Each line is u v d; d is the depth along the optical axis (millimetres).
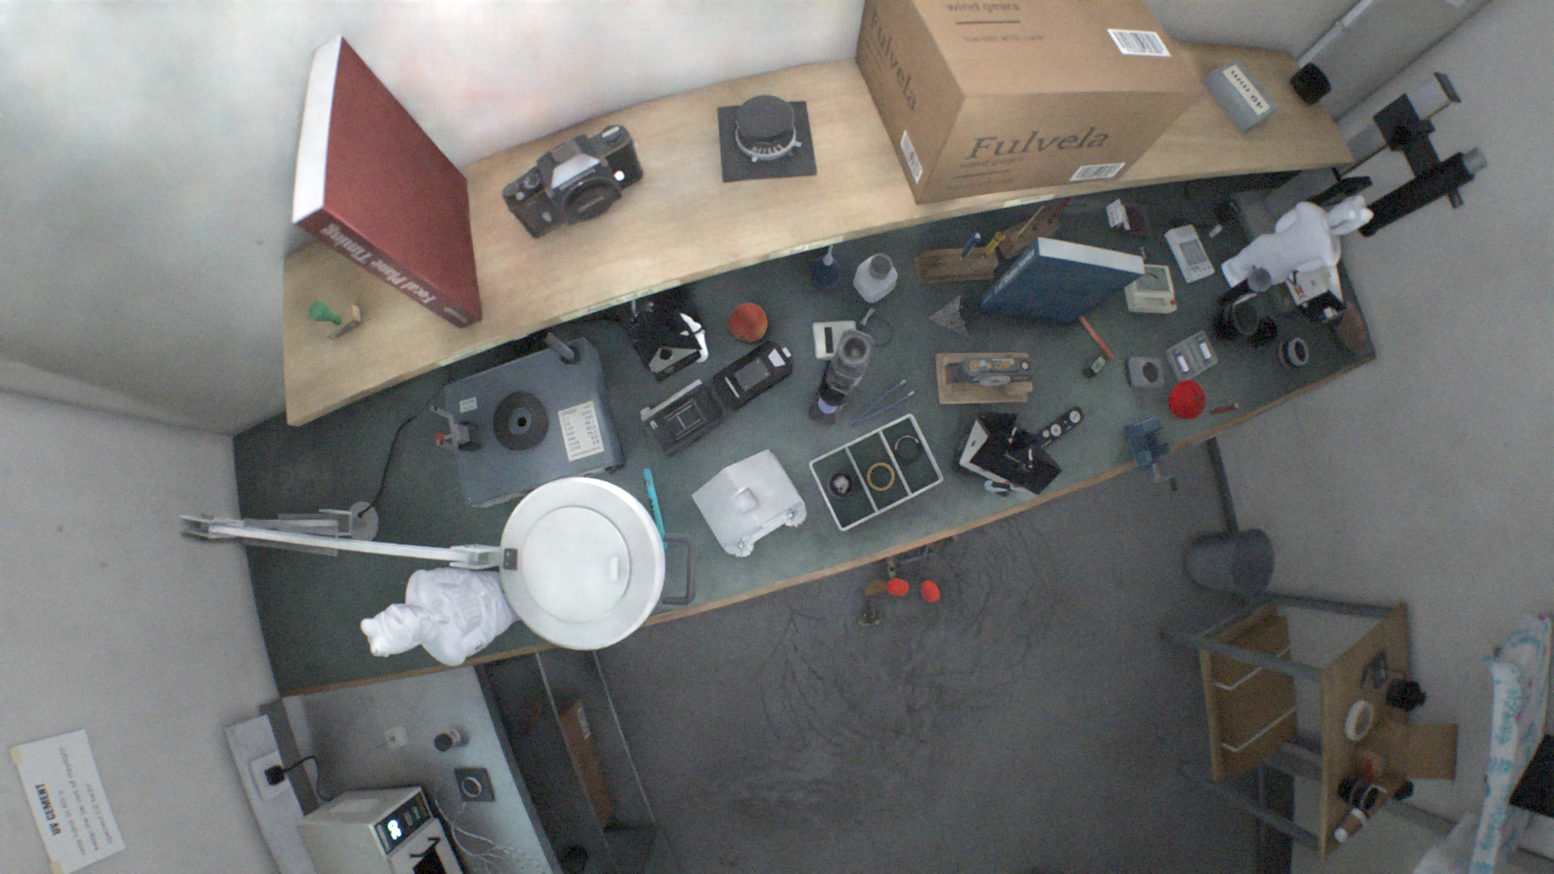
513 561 600
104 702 484
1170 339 1001
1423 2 404
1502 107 418
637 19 461
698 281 1015
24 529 411
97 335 465
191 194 391
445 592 694
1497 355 621
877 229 571
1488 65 406
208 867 541
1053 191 569
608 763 1614
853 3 506
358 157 345
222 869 568
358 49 359
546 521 607
